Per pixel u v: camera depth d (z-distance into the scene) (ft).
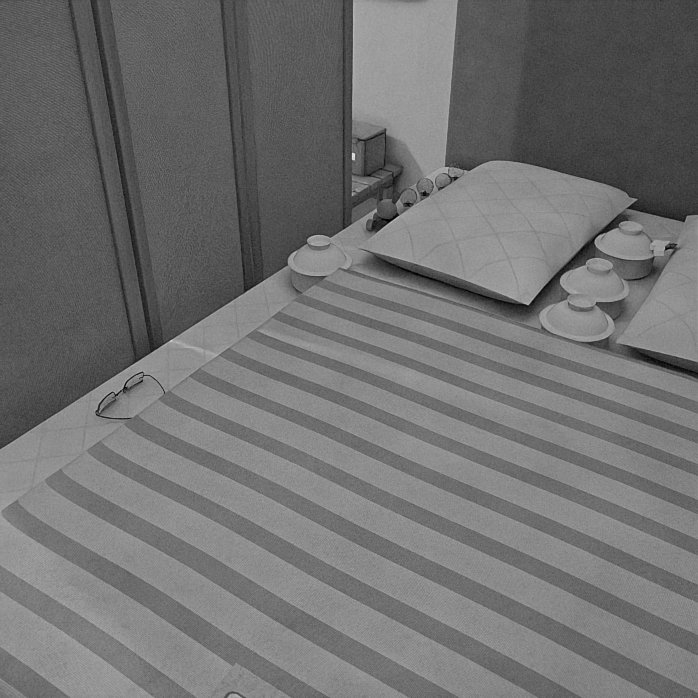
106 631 2.912
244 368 4.307
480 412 3.998
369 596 3.047
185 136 5.109
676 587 3.091
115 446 3.771
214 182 5.605
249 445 3.778
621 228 5.715
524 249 5.411
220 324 5.235
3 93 3.749
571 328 4.784
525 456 3.724
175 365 4.839
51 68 3.922
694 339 4.611
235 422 3.921
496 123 7.238
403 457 3.712
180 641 2.876
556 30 6.536
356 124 8.164
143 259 4.873
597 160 6.862
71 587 3.075
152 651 2.842
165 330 5.362
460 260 5.435
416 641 2.881
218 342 5.055
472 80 7.172
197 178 5.364
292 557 3.206
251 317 5.310
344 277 5.185
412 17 7.495
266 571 3.146
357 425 3.907
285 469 3.640
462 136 7.501
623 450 3.762
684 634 2.913
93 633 2.906
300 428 3.886
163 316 5.300
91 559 3.192
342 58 6.615
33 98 3.892
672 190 6.617
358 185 7.892
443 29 7.375
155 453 3.728
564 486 3.557
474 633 2.911
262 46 5.725
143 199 4.793
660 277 5.369
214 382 4.197
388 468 3.649
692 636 2.905
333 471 3.630
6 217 3.981
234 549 3.240
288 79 6.100
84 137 4.224
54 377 4.595
